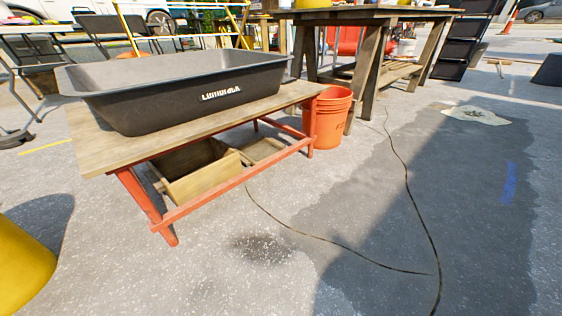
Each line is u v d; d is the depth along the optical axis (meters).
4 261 0.548
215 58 1.049
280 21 2.718
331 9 1.018
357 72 1.238
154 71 0.884
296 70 1.556
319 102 1.074
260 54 0.909
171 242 0.724
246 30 4.075
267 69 0.731
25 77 2.228
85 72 0.742
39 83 2.315
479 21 2.177
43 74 2.307
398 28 9.115
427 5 8.877
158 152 0.520
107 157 0.479
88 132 0.591
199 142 1.073
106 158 0.476
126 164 0.479
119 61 0.799
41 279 0.633
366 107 1.545
